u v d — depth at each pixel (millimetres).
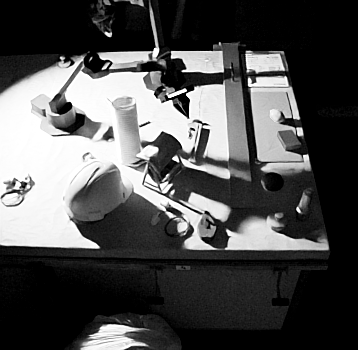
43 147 1935
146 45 4060
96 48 4057
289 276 1712
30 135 1993
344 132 3172
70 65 2376
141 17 4078
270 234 1585
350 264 2428
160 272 1720
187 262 1582
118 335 1492
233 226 1615
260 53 2371
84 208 1578
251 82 2207
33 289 1831
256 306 1900
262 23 3781
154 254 1575
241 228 1608
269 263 1568
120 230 1618
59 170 1837
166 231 1608
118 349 1460
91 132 1993
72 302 1938
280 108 2064
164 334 1594
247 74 2255
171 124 2012
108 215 1667
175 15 3963
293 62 3803
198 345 2148
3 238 1605
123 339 1485
